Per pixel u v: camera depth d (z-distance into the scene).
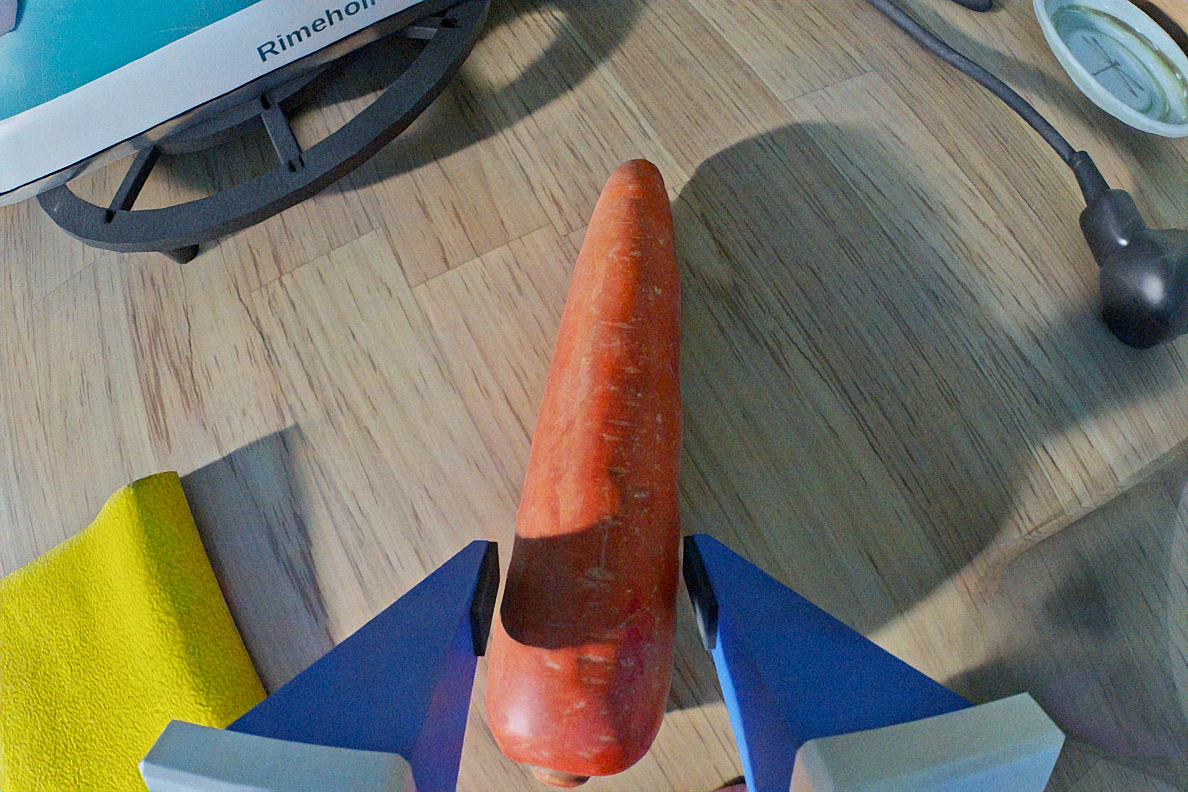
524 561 0.141
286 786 0.060
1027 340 0.194
